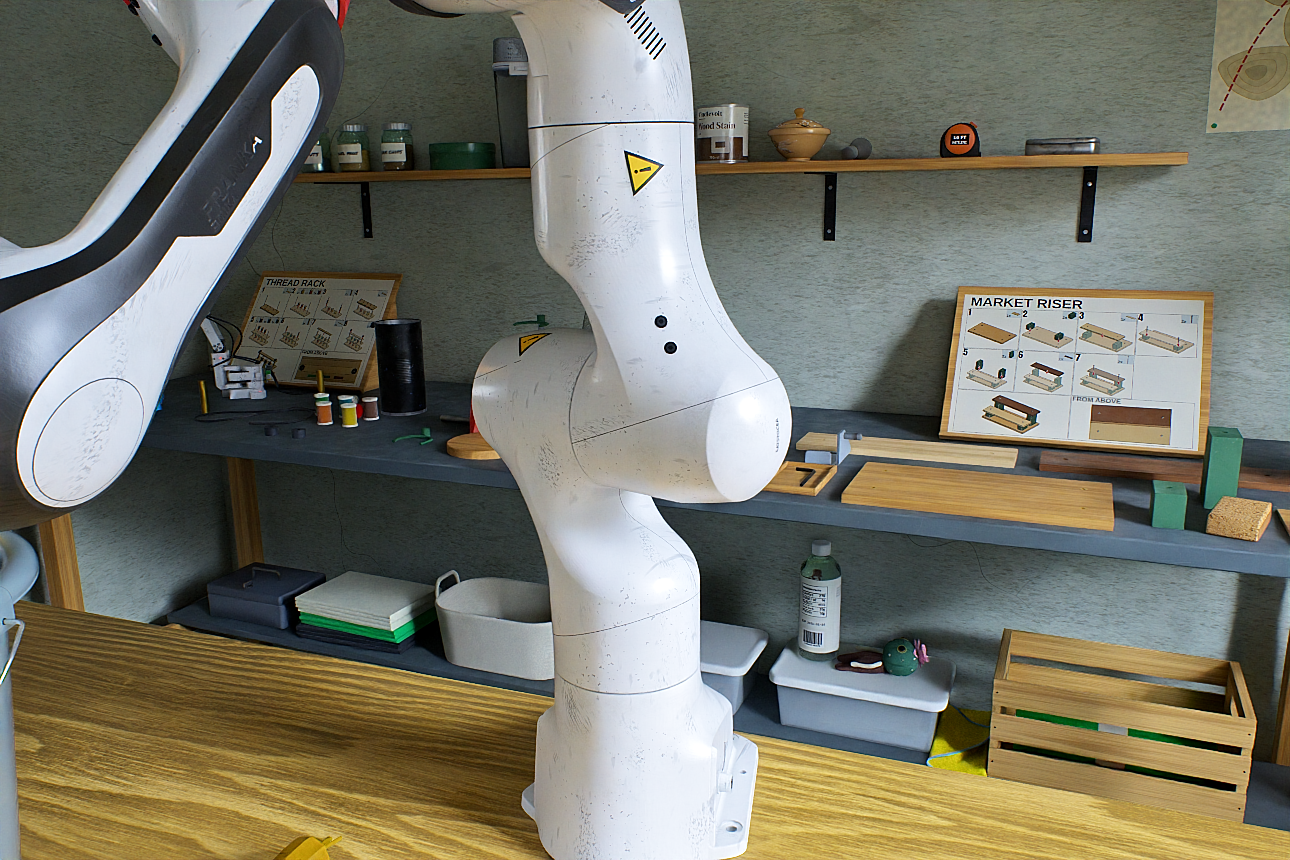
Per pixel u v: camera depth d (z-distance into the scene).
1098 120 1.932
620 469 0.677
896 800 0.834
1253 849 0.766
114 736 0.950
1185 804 1.791
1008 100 1.986
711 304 0.670
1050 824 0.800
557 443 0.703
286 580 2.708
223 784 0.870
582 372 0.689
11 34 2.348
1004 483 1.606
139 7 0.448
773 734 2.083
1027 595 2.178
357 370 2.490
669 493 0.670
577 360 0.699
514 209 2.462
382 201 2.606
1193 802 1.785
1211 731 1.747
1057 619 2.164
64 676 1.071
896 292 2.149
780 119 2.167
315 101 0.445
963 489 1.577
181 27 0.411
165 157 0.382
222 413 2.273
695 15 2.190
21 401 0.334
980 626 2.233
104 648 1.137
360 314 2.558
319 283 2.648
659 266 0.652
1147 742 1.794
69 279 0.350
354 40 2.536
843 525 1.550
